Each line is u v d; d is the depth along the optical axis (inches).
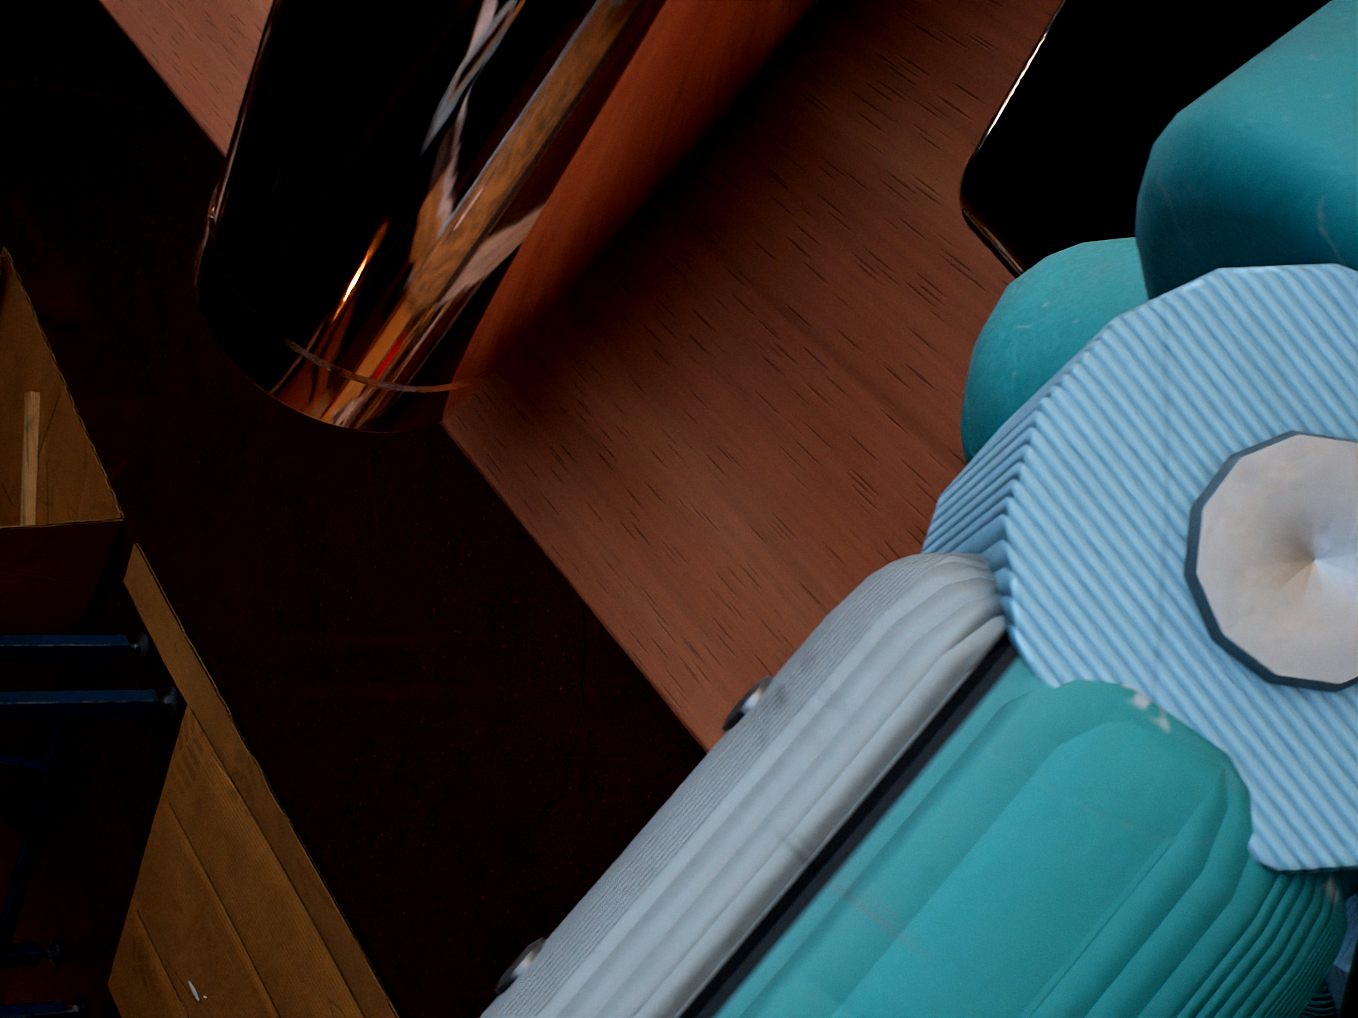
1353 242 2.30
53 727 128.43
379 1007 103.02
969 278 13.11
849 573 13.92
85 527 130.12
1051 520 2.24
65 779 138.28
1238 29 7.08
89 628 135.71
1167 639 2.23
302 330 15.09
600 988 2.21
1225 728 2.22
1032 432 2.26
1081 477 2.25
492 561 96.99
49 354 142.39
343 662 108.11
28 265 146.97
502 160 13.42
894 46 13.72
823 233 14.23
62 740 128.43
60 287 141.85
